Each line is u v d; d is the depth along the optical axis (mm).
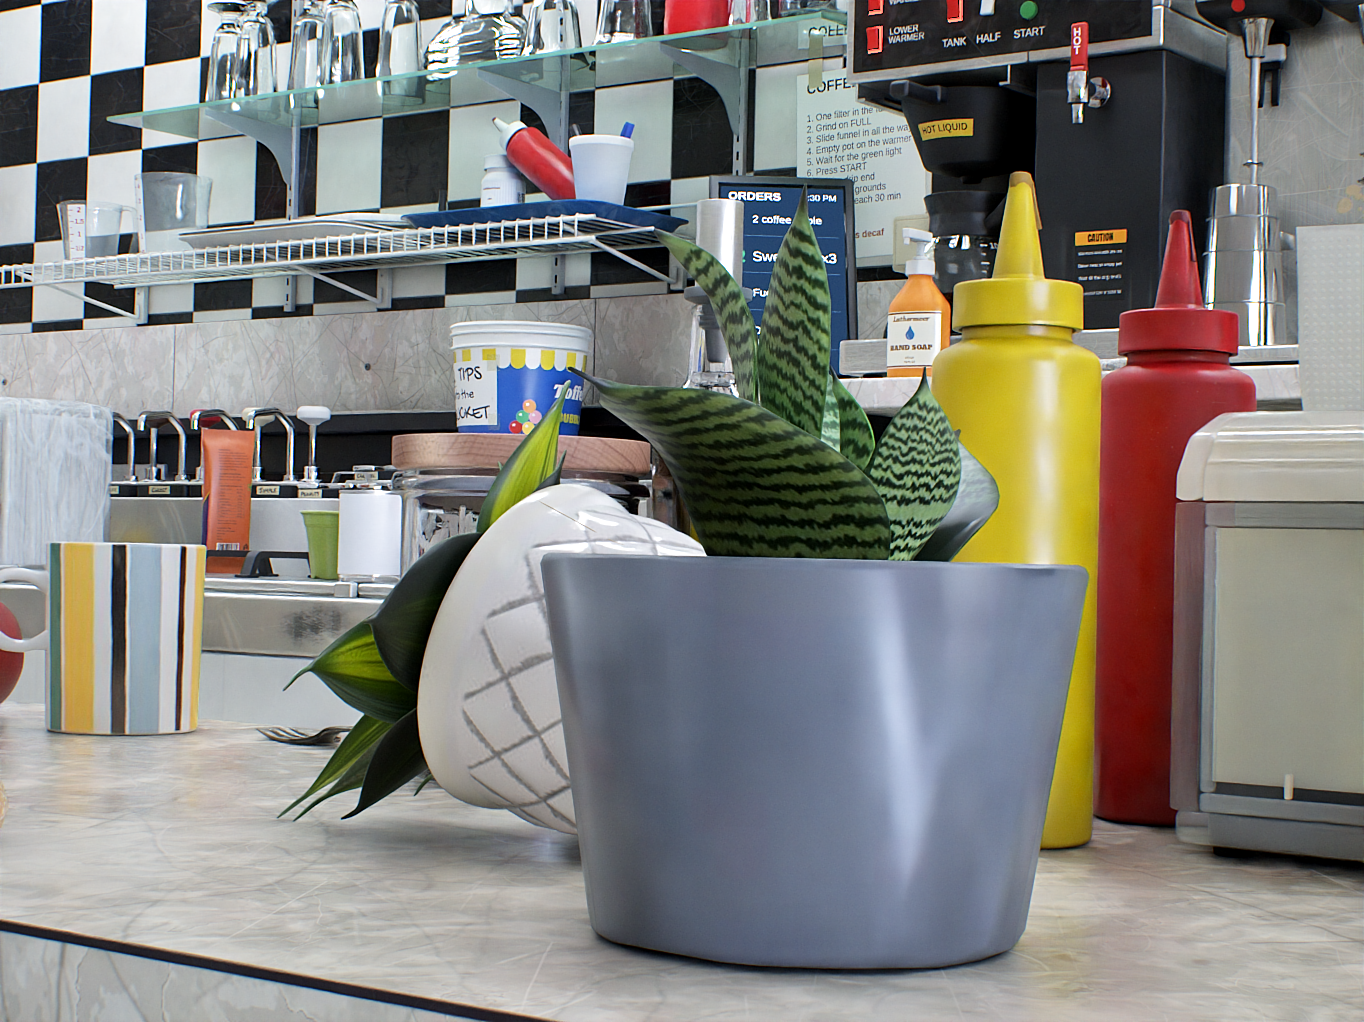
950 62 2661
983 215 2709
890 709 534
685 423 532
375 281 3581
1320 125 2494
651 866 553
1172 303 892
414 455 965
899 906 542
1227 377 873
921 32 2684
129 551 1167
